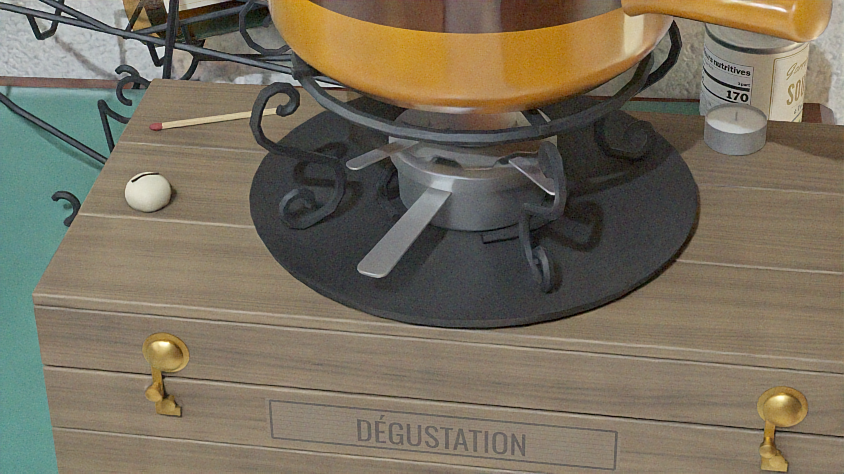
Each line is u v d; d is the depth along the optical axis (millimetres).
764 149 1224
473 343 1077
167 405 1125
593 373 1074
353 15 999
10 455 1207
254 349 1103
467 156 1120
